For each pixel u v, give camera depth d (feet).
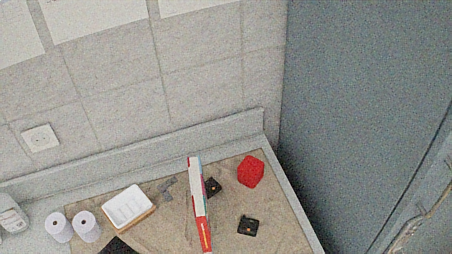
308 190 3.769
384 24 1.882
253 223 3.287
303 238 3.241
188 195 3.576
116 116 3.304
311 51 2.853
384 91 2.079
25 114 2.939
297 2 2.808
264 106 3.827
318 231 3.782
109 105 3.190
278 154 4.414
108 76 2.973
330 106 2.818
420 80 1.733
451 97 1.539
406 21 1.696
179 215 3.450
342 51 2.410
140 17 2.685
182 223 3.399
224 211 3.455
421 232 2.842
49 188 3.562
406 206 2.151
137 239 3.313
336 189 3.106
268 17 3.051
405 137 1.991
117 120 3.341
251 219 3.312
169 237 3.317
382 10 1.856
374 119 2.269
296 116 3.549
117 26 2.680
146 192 3.616
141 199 3.440
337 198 3.130
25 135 3.051
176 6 2.715
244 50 3.231
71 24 2.527
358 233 2.882
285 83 3.578
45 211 3.517
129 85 3.113
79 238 3.328
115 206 3.419
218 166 3.759
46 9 2.370
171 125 3.609
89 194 3.627
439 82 1.595
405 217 2.306
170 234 3.336
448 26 1.420
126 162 3.651
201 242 2.979
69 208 3.530
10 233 3.361
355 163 2.667
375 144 2.333
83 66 2.823
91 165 3.523
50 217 3.262
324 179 3.303
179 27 2.864
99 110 3.192
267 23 3.093
